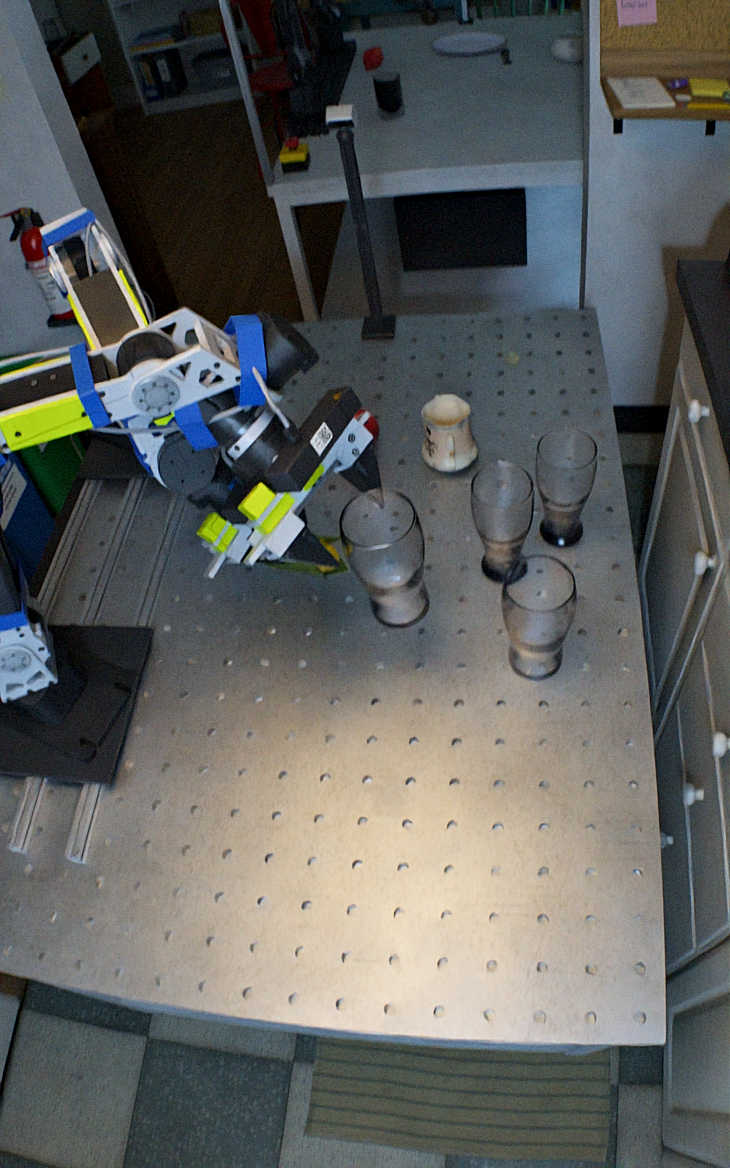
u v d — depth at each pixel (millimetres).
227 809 893
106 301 866
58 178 1681
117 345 692
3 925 837
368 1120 1231
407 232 2273
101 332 861
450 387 1273
